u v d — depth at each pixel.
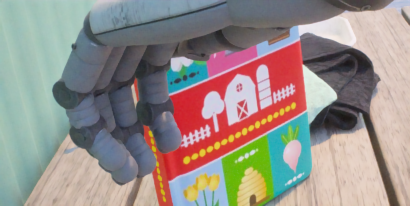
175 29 0.225
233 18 0.217
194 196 0.532
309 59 0.760
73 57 0.260
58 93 0.273
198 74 0.510
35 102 0.799
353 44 0.890
